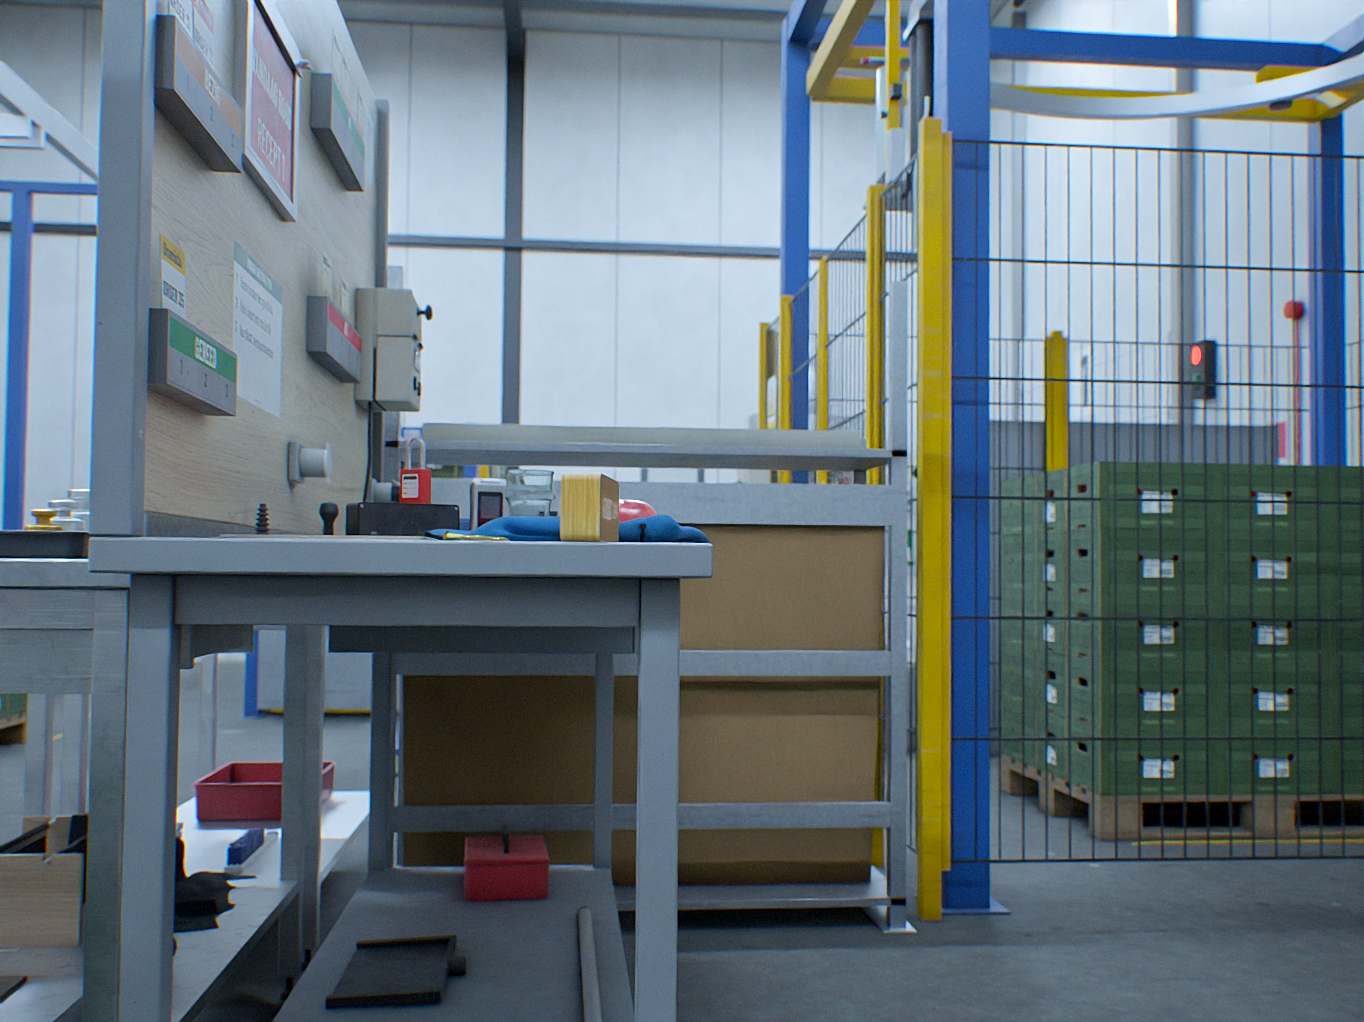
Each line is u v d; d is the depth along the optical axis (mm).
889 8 4597
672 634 1355
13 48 12189
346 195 2635
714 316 12737
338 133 2334
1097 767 4417
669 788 1348
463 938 2435
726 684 3328
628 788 3334
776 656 3260
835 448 3294
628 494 3240
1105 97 6271
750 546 3293
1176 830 4471
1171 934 3255
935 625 3399
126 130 1291
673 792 1348
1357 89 5996
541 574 1314
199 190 1579
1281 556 4488
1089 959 3036
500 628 2192
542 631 2199
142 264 1300
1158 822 4733
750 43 12878
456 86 12578
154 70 1330
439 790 3288
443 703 3264
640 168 12722
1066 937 3219
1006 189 11906
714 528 3279
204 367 1483
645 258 12693
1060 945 3148
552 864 3338
